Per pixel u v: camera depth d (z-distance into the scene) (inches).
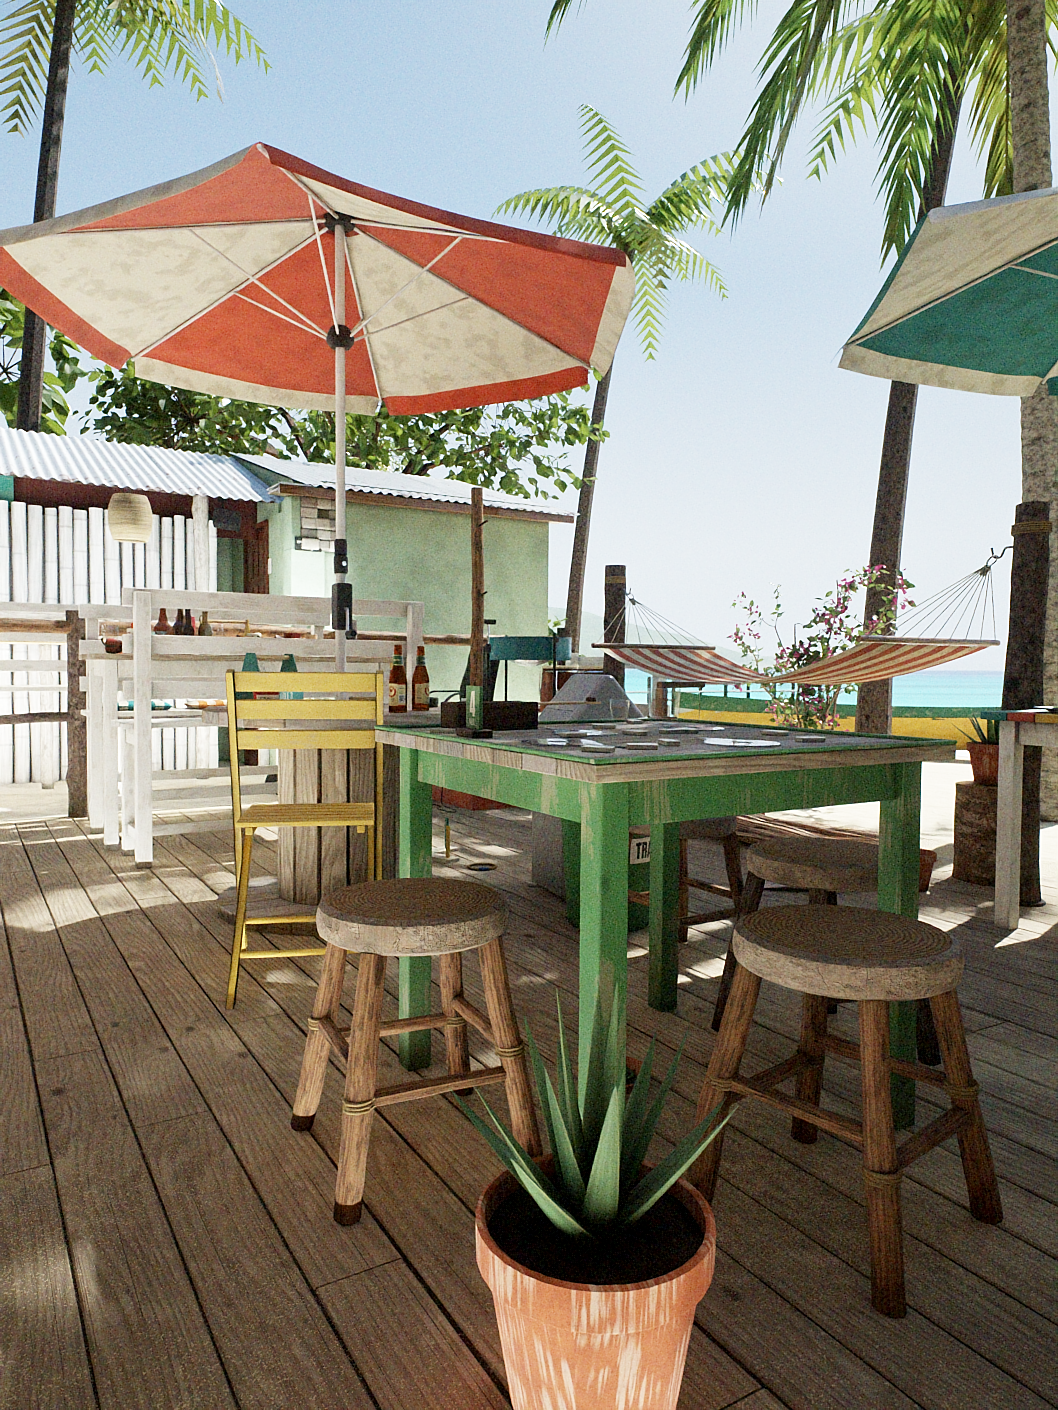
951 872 162.14
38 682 269.57
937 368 153.70
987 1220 59.84
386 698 201.14
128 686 159.23
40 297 126.03
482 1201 44.53
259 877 145.60
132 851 169.93
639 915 123.92
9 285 119.89
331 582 278.84
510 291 135.54
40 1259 55.53
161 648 161.81
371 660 197.26
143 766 158.78
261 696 124.93
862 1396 45.68
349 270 143.70
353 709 104.07
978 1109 59.80
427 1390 45.71
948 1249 57.16
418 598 293.53
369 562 284.73
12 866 160.46
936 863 169.60
